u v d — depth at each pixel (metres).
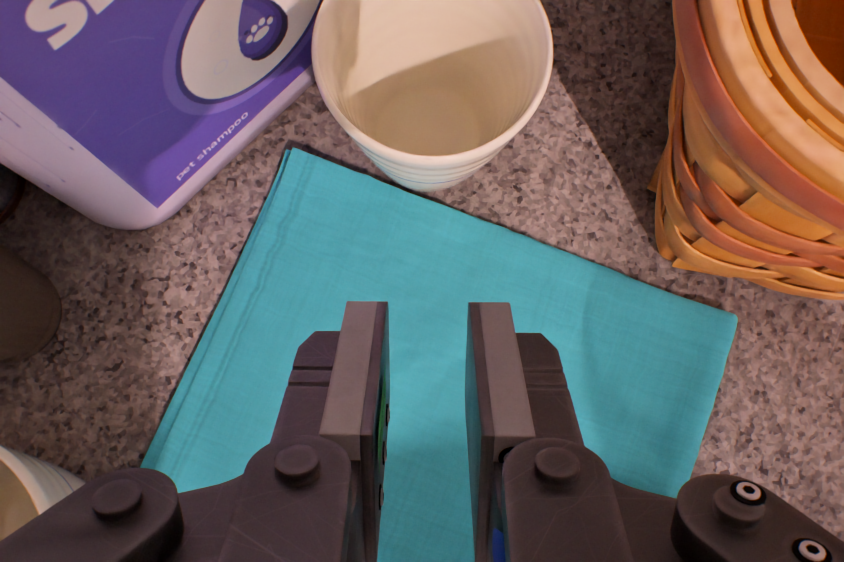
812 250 0.243
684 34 0.200
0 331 0.260
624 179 0.328
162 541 0.077
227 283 0.317
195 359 0.308
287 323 0.310
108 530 0.076
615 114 0.334
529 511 0.078
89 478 0.301
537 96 0.240
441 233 0.318
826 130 0.181
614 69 0.338
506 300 0.313
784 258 0.260
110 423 0.306
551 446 0.088
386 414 0.120
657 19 0.342
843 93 0.181
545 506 0.079
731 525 0.076
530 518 0.078
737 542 0.075
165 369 0.310
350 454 0.092
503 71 0.283
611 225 0.324
